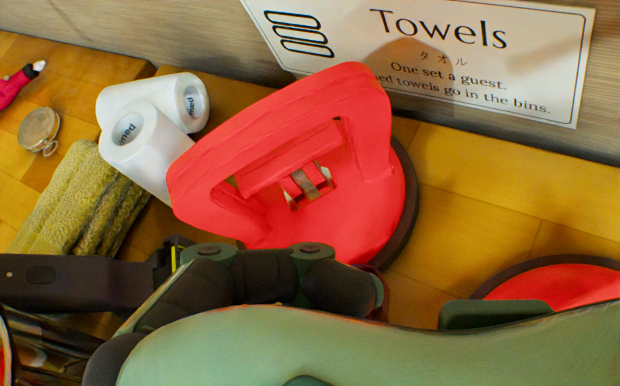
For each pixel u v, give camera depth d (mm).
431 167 285
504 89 255
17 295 255
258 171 259
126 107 295
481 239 257
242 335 59
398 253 268
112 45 486
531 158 265
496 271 247
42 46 565
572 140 267
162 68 423
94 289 273
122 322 322
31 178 461
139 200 352
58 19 492
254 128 215
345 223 262
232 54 376
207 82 392
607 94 222
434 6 226
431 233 268
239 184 260
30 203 445
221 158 216
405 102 317
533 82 239
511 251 248
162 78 347
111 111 356
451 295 250
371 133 234
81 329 333
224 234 260
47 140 464
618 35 191
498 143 276
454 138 288
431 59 262
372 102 217
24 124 477
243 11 312
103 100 360
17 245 337
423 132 297
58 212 330
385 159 256
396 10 241
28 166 471
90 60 510
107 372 71
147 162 282
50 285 264
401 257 269
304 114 210
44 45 564
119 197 336
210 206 236
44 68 540
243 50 361
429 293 255
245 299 113
